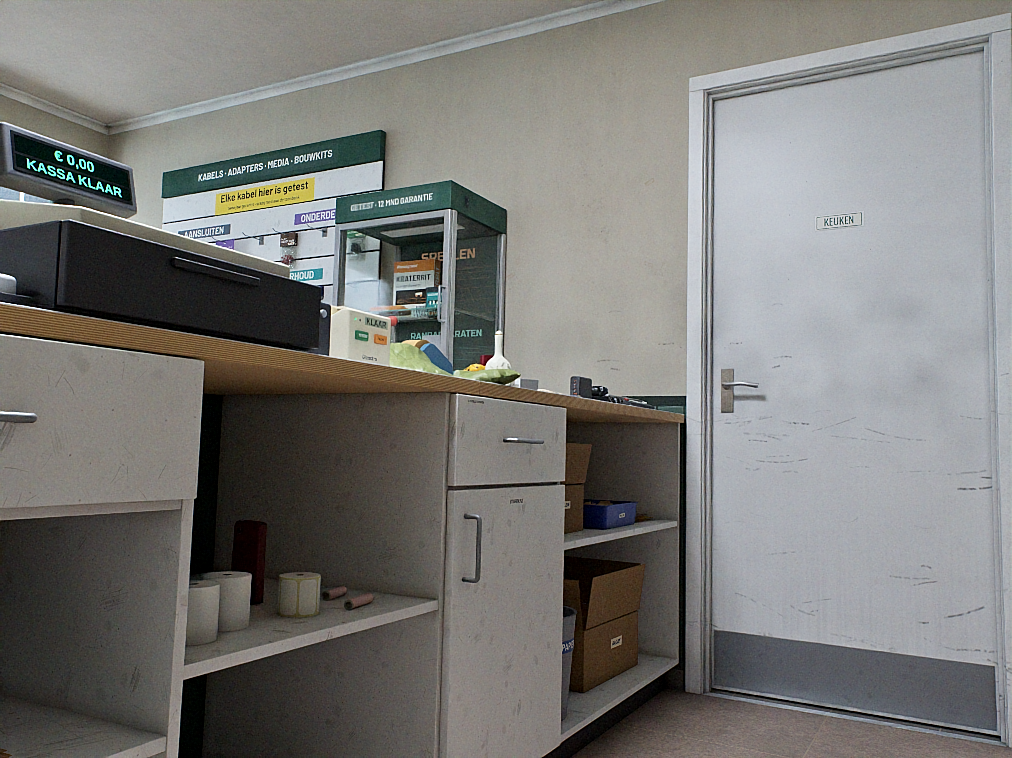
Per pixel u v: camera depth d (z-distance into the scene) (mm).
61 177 1251
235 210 4001
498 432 1751
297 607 1389
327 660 1697
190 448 1065
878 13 2713
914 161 2677
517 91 3342
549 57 3284
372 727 1631
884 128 2728
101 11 3347
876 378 2674
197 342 1084
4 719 1107
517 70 3350
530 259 3248
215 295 1111
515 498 1810
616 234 3083
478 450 1680
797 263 2821
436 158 3505
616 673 2572
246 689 1794
